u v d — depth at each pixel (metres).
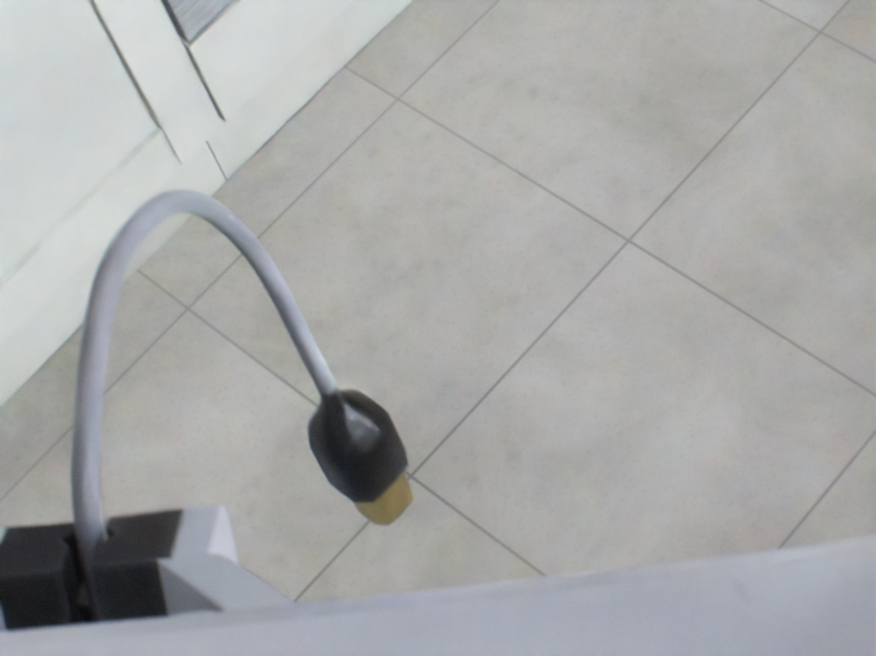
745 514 1.713
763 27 2.003
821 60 1.964
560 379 1.828
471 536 1.760
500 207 1.950
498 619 0.174
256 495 1.831
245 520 1.819
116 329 1.971
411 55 2.083
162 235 2.007
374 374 1.875
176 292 1.980
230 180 2.044
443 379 1.856
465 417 1.828
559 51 2.043
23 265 1.768
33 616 0.218
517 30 2.071
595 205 1.926
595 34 2.045
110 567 0.216
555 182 1.952
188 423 1.891
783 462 1.732
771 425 1.755
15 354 1.924
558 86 2.017
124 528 0.225
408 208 1.973
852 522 1.686
